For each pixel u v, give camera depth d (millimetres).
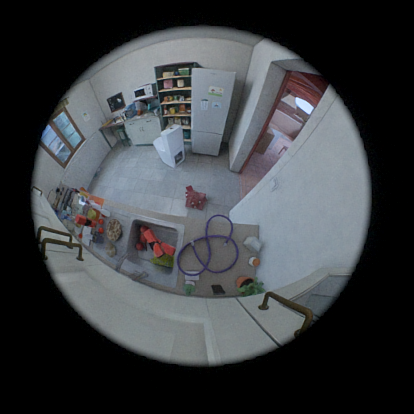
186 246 655
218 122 1453
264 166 2260
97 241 512
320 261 156
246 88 1006
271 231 575
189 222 740
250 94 912
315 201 266
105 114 1479
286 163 489
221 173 2053
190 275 535
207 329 55
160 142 1774
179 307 101
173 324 60
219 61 693
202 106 1213
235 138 1810
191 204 1696
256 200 874
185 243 675
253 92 808
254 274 579
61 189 721
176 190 1840
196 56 625
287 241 402
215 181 1963
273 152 2592
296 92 1710
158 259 713
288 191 470
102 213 603
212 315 86
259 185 843
